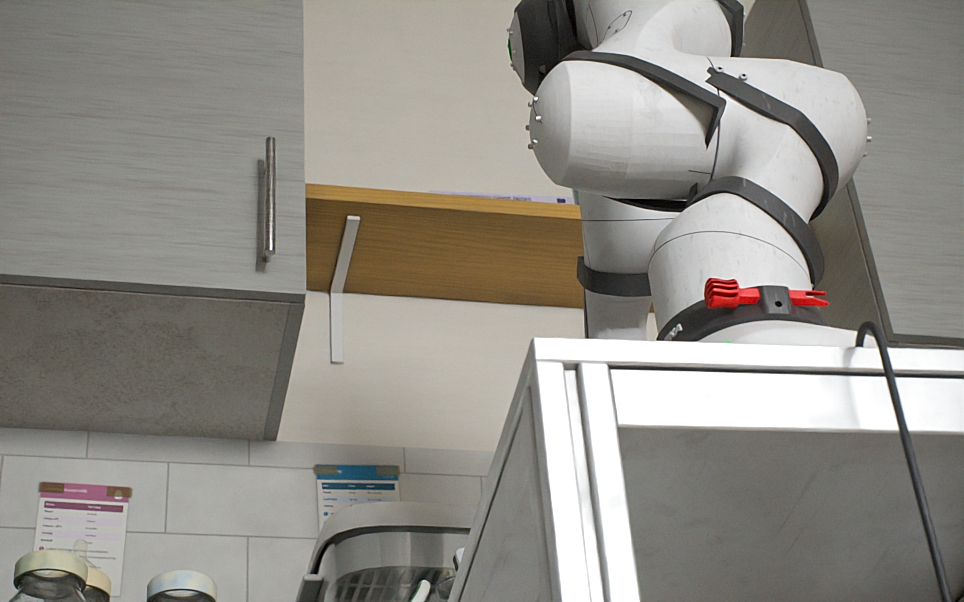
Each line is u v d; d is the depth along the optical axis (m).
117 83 1.960
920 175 2.149
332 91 2.477
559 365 0.854
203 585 1.394
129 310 1.839
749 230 1.115
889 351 0.892
